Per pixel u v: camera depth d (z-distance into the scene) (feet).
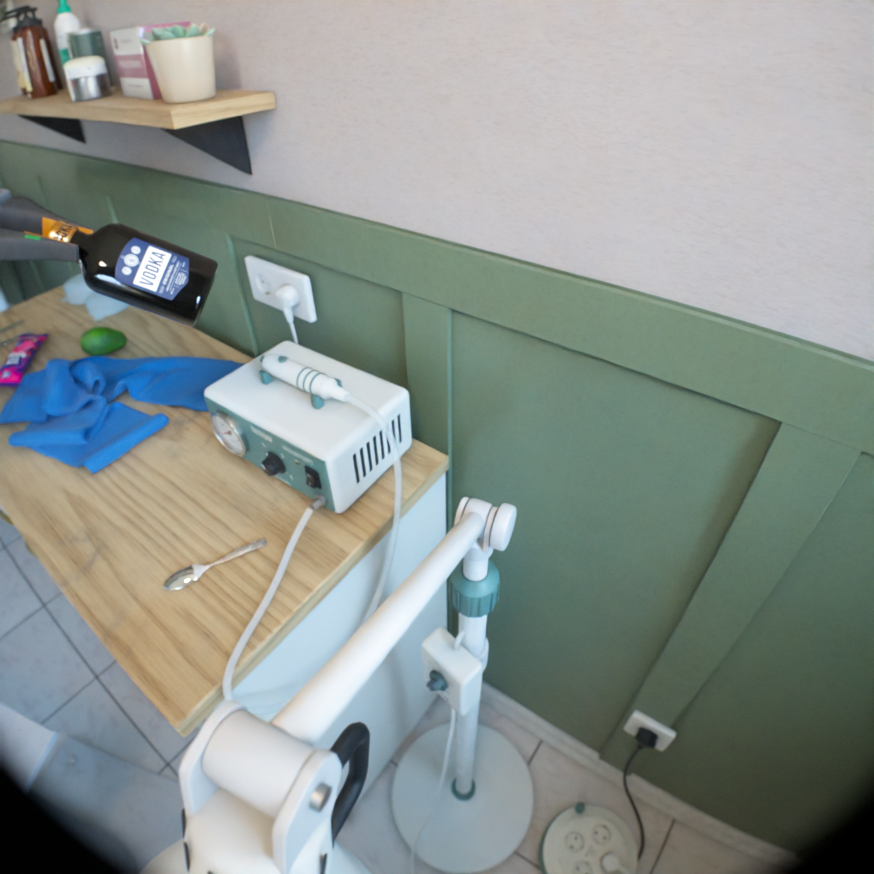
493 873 3.021
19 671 3.928
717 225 1.466
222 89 2.335
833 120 1.172
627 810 3.317
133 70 2.183
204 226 3.002
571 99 1.527
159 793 3.283
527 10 1.463
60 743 3.495
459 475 2.795
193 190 2.887
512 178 1.770
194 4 2.210
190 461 2.502
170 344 3.367
